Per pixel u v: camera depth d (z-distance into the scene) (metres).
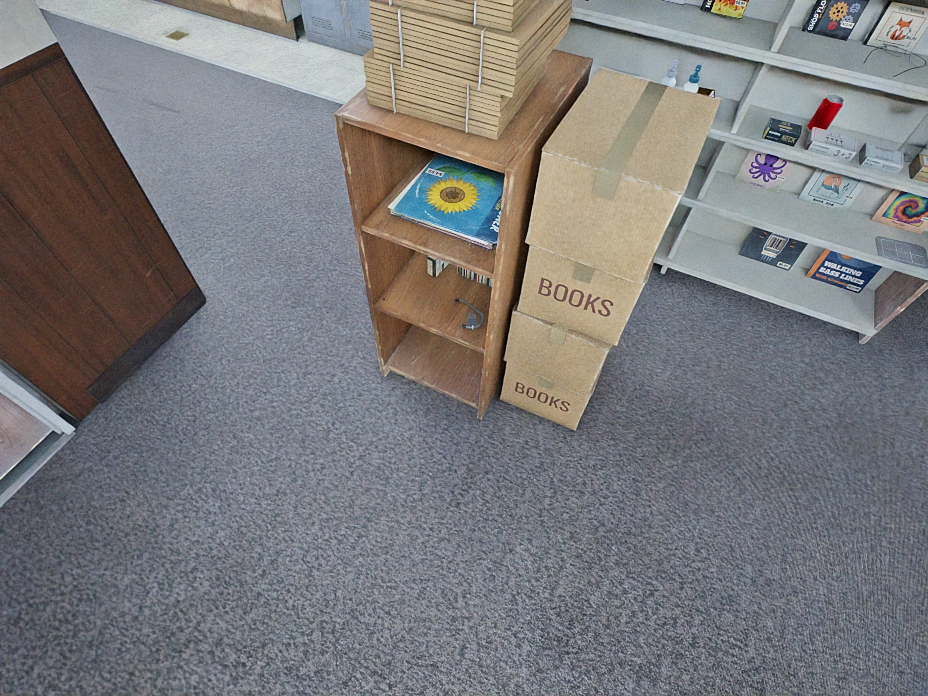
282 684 1.484
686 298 2.390
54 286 1.658
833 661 1.559
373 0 1.021
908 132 1.838
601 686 1.504
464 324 1.694
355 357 2.145
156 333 2.109
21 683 1.467
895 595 1.672
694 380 2.129
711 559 1.720
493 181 1.535
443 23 0.984
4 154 1.398
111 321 1.901
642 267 1.246
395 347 2.067
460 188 1.512
